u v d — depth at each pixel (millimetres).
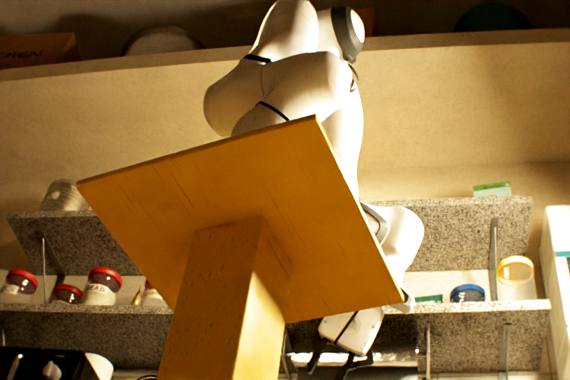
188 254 1015
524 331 1727
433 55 2198
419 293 2103
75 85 2445
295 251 983
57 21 3120
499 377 1833
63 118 2550
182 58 2365
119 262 2303
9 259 2492
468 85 2253
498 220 1978
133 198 954
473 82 2243
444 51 2183
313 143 856
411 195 2405
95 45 3184
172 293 1079
